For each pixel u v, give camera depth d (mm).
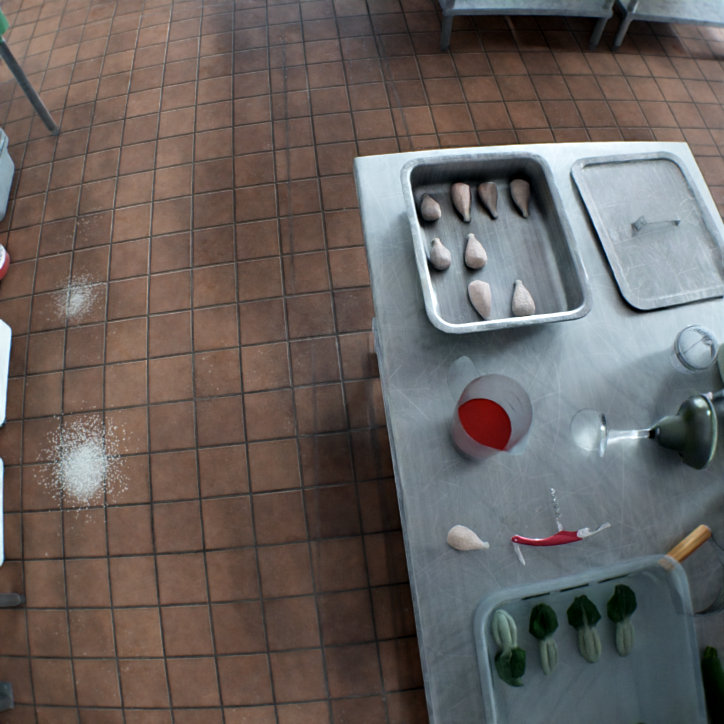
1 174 1993
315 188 2071
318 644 1553
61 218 2045
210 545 1648
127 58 2350
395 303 923
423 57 2317
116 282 1945
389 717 1479
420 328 909
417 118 2189
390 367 887
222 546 1648
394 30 2381
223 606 1587
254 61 2314
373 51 2329
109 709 1466
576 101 2241
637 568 779
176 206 2051
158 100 2244
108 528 1659
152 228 2020
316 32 2377
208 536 1658
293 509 1688
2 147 1962
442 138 2154
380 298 926
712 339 843
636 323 913
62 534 1648
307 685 1511
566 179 1011
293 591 1606
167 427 1770
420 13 2427
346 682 1515
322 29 2384
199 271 1956
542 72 2298
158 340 1870
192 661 1528
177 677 1510
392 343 900
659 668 726
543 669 719
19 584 1587
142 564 1624
